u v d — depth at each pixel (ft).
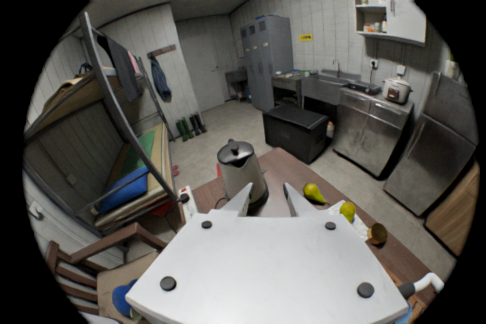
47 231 0.892
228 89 12.578
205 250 0.176
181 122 8.368
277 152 2.477
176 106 7.675
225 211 0.325
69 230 1.527
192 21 7.546
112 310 1.037
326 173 4.734
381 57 3.033
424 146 1.992
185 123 8.088
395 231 2.581
